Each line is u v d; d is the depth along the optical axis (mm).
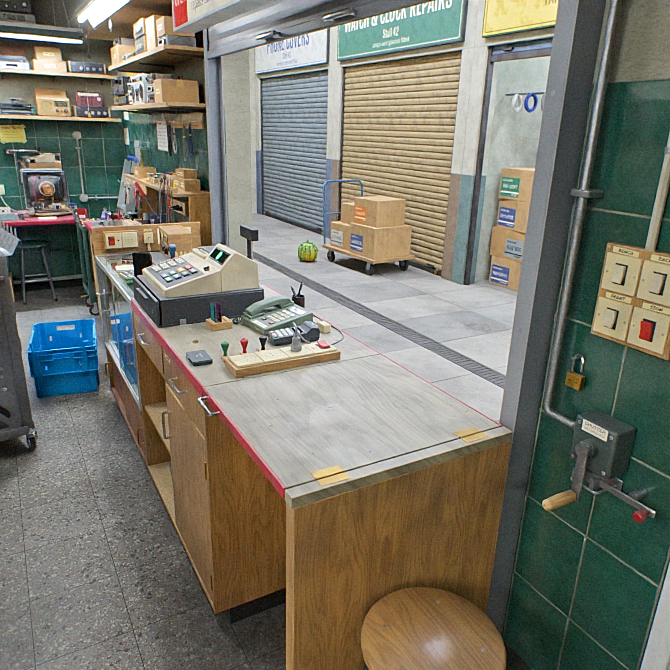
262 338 1895
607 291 1313
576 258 1354
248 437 1406
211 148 3342
